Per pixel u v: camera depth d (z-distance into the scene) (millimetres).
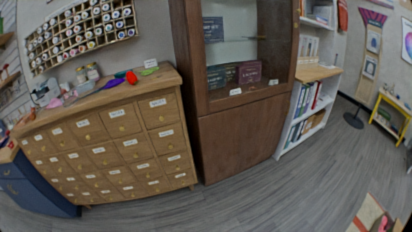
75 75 675
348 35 1485
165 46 827
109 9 547
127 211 861
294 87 855
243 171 1164
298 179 969
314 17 856
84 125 481
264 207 838
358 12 1022
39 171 438
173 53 865
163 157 714
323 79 1305
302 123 1128
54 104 464
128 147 612
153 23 732
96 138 530
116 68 775
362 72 1051
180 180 861
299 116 1027
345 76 1860
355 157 906
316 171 976
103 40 656
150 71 649
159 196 1007
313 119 1299
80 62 657
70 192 599
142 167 697
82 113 457
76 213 669
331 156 1054
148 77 582
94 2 446
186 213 876
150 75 605
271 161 1205
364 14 901
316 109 1101
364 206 422
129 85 523
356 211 448
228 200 945
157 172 755
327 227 501
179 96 584
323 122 1418
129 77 497
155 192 846
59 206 521
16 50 315
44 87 467
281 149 1112
